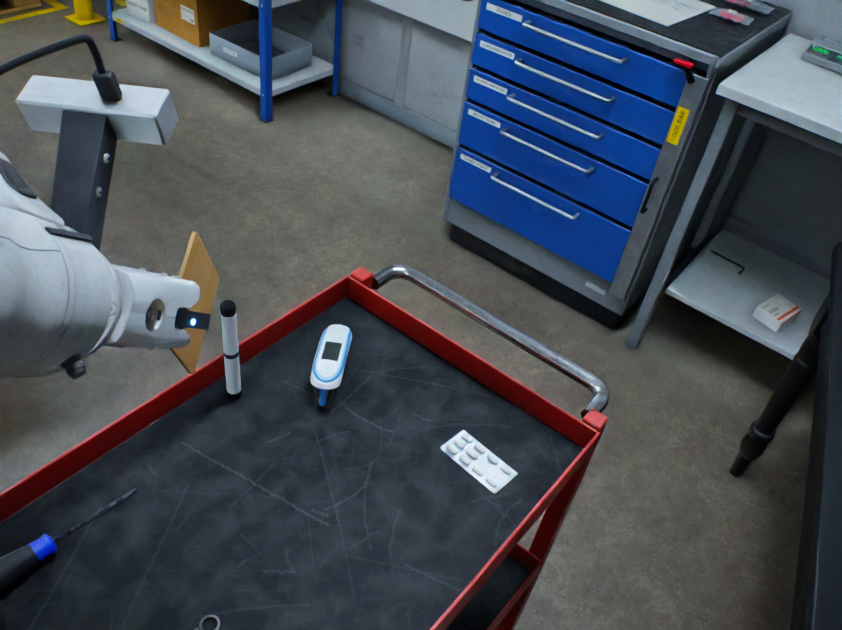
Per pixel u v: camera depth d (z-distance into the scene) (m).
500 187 2.371
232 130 3.123
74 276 0.373
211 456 0.897
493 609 1.129
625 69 1.923
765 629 1.689
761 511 1.944
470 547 0.845
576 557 1.779
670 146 1.936
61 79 0.444
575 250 2.301
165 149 2.949
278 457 0.908
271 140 3.097
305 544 0.824
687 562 1.803
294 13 3.449
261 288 2.384
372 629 0.760
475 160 2.384
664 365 2.332
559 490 0.913
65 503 0.825
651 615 1.686
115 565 0.777
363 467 0.912
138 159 2.872
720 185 2.548
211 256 2.476
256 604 0.765
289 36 3.374
